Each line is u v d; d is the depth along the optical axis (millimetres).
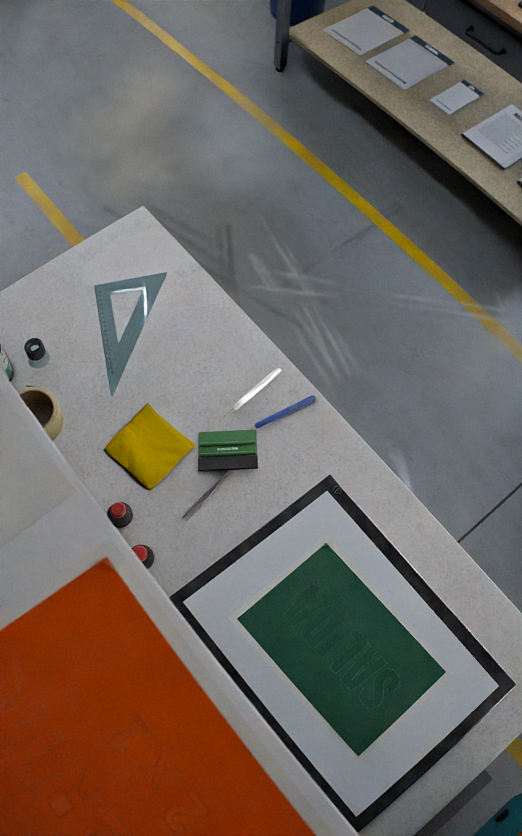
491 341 2505
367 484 1310
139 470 1301
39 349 1365
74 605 525
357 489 1306
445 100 2765
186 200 2746
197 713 494
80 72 3065
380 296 2574
